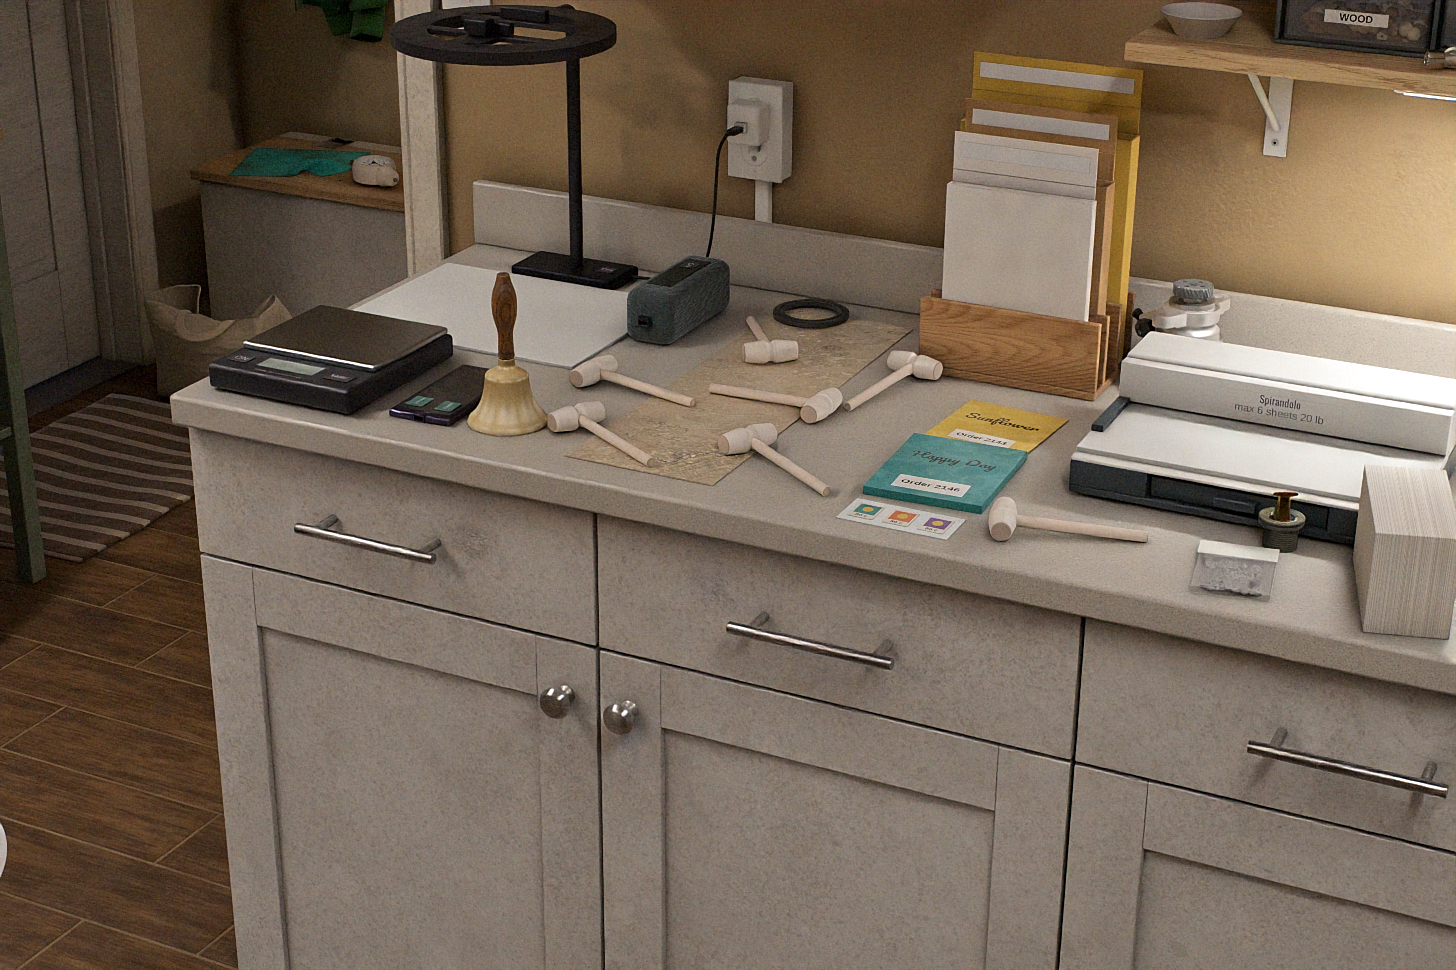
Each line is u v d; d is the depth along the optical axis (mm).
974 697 2144
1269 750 1978
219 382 2432
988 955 2241
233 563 2509
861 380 2483
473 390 2423
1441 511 1943
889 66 2628
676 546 2235
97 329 5121
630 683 2321
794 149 2719
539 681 2373
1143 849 2126
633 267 2795
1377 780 1942
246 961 2728
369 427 2348
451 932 2570
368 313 2558
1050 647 2089
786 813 2300
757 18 2680
